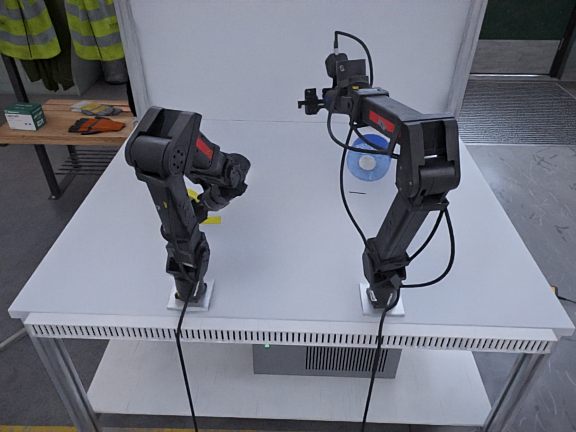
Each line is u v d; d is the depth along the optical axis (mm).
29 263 2127
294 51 1593
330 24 1536
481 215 1267
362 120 882
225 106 1723
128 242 1159
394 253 888
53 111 2458
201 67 1637
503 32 4019
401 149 717
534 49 4100
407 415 1292
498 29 4005
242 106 1721
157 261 1102
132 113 2447
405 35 1549
